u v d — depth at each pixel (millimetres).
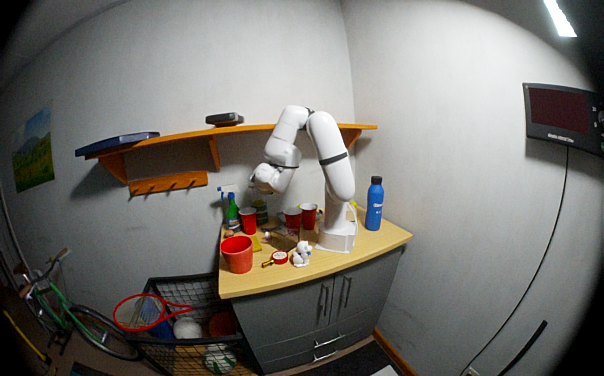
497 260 303
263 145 883
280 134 551
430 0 305
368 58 759
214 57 696
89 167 587
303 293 574
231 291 456
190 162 790
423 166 614
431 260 590
